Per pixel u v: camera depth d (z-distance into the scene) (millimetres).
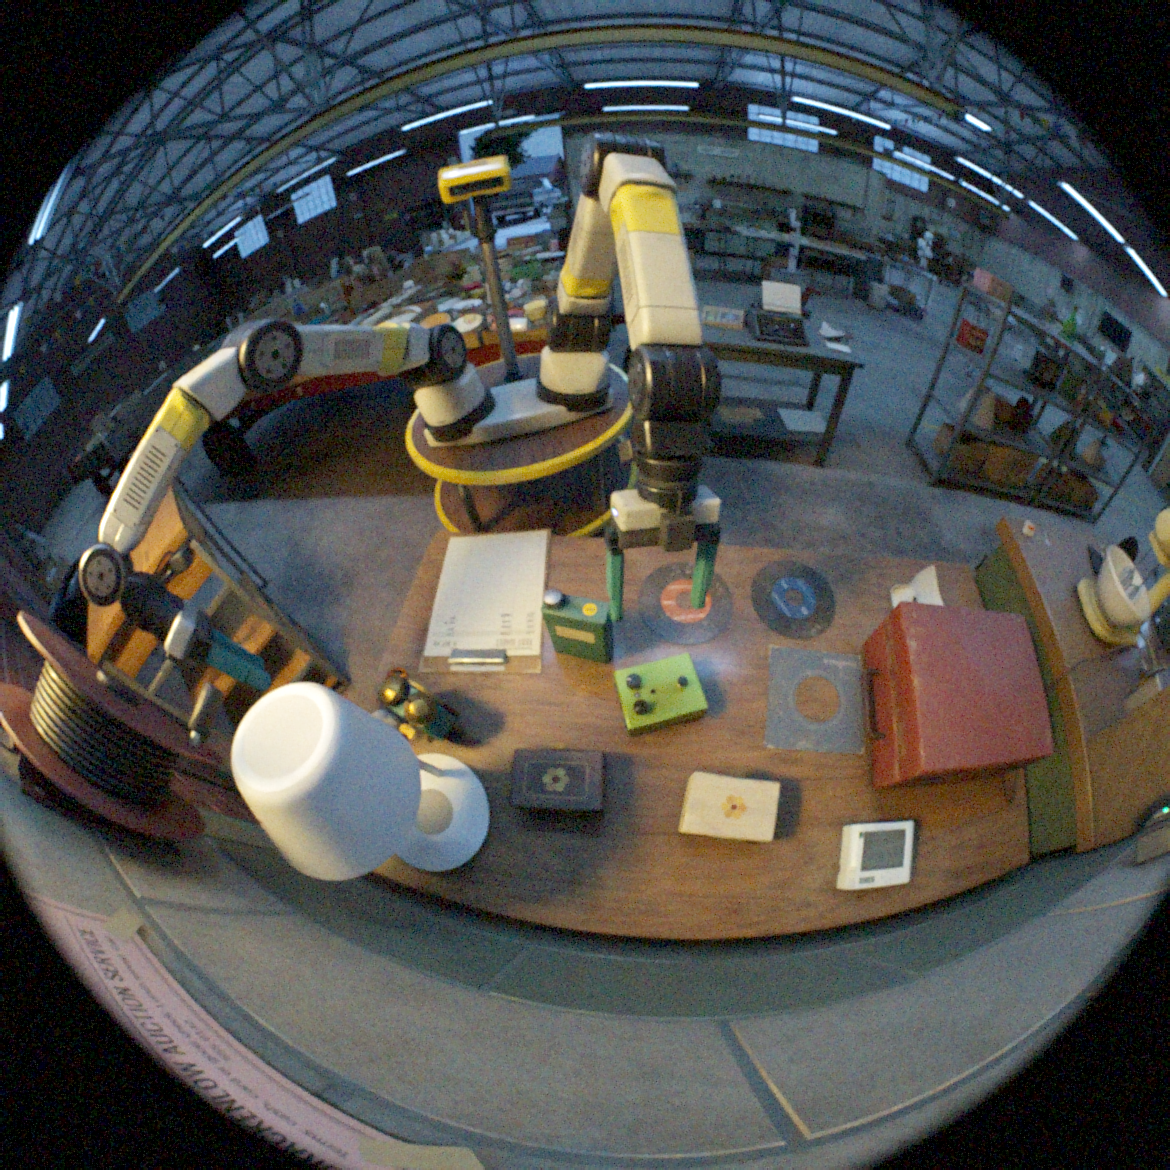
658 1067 116
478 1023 153
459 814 515
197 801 604
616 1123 60
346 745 274
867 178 3960
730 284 4429
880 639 569
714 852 473
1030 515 1744
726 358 1694
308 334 415
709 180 4928
